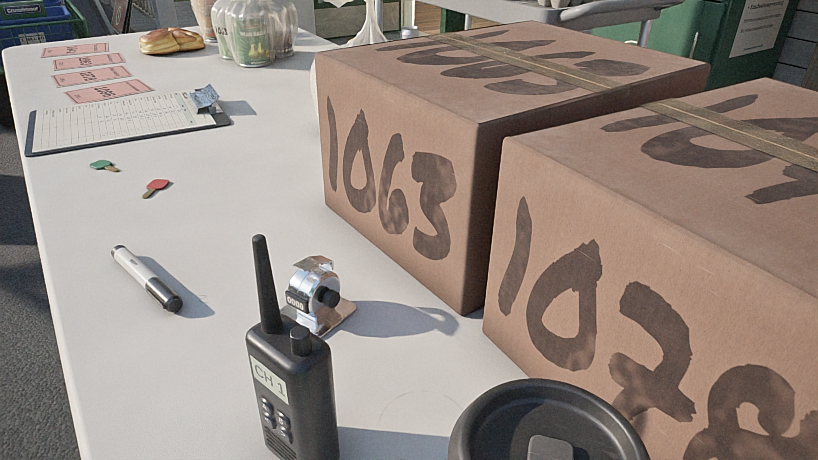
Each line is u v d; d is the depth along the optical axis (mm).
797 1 2349
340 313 547
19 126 957
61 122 960
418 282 598
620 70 595
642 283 344
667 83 587
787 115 485
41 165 825
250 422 438
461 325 540
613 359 382
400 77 555
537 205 411
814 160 402
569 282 400
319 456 381
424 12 5792
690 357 327
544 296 430
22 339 1558
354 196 654
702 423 332
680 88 608
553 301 422
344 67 587
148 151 875
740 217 328
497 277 481
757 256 292
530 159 405
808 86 2218
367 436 429
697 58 2221
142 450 413
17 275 1811
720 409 318
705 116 478
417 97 502
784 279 275
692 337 322
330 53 629
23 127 951
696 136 437
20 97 1084
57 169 814
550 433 234
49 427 1308
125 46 1435
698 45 2203
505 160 430
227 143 907
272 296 345
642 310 349
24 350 1521
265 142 913
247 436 426
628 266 350
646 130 446
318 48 1448
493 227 469
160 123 963
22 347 1531
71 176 796
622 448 225
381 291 583
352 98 589
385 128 553
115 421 435
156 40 1337
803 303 264
